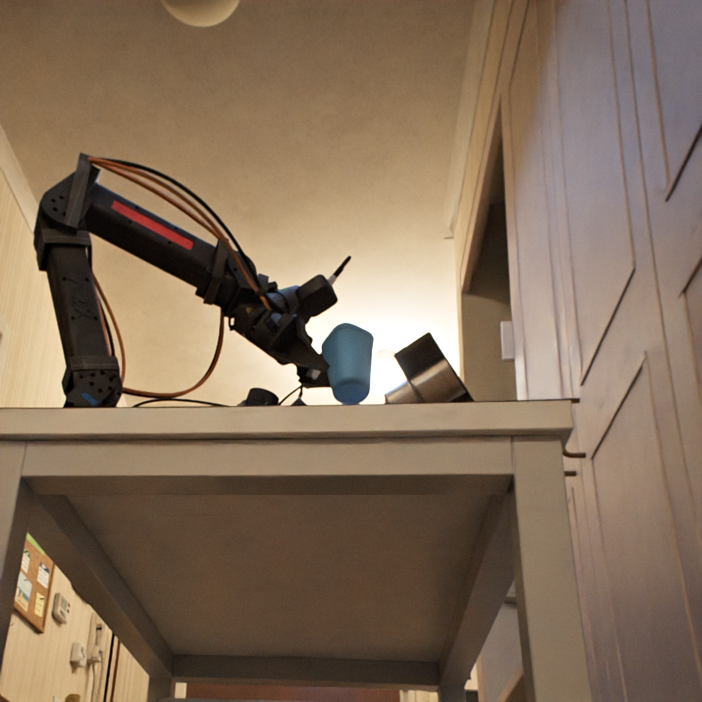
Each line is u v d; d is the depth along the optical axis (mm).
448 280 3366
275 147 2842
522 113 1913
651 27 1111
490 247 2945
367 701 3792
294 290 1294
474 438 859
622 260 1167
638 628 1084
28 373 3146
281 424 879
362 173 2919
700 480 899
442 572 1199
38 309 3251
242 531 1108
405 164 2881
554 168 1583
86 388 1093
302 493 899
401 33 2492
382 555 1155
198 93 2684
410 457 858
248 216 3113
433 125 2747
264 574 1245
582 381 1334
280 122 2758
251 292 1267
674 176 991
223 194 3028
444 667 1488
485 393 2713
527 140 1843
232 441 889
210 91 2676
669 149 1021
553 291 1547
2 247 2939
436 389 894
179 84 2662
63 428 906
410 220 3096
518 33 2013
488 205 2652
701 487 896
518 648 2368
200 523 1092
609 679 1209
